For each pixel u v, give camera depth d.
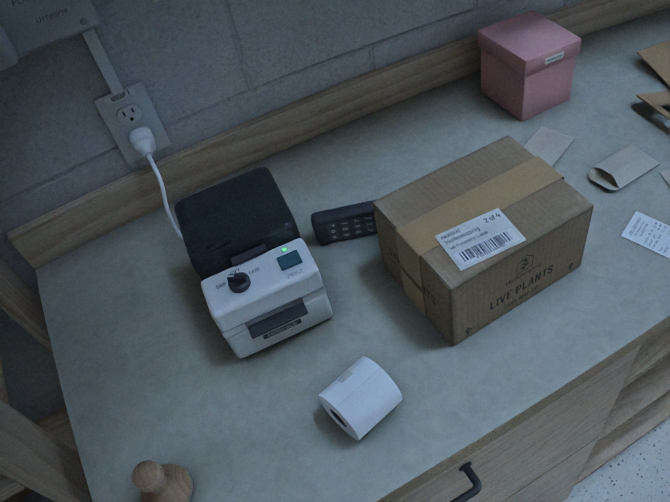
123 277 0.792
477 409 0.680
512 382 0.699
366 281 0.783
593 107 0.992
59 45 0.637
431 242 0.661
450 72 1.015
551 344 0.727
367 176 0.895
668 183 0.883
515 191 0.705
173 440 0.655
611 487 1.526
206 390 0.692
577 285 0.777
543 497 1.210
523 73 0.884
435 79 1.008
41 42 0.598
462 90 1.019
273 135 0.901
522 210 0.690
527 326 0.742
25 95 0.651
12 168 0.702
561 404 0.787
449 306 0.657
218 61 0.778
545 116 0.976
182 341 0.731
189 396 0.687
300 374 0.705
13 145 0.683
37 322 0.799
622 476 1.542
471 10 0.964
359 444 0.656
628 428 1.511
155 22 0.688
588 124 0.965
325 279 0.785
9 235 0.749
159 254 0.814
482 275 0.648
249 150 0.894
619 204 0.860
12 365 0.915
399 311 0.756
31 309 0.798
